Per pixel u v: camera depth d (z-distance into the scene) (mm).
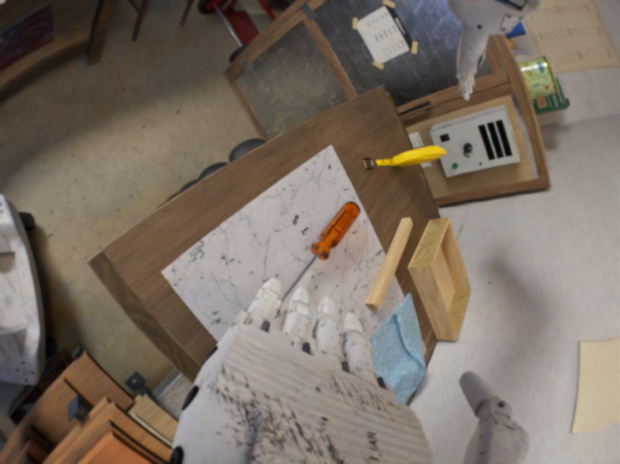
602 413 217
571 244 594
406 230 514
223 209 293
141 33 1079
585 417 246
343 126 451
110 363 919
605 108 921
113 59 990
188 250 260
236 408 58
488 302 641
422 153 475
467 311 660
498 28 189
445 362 571
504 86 732
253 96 1401
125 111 1051
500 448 65
